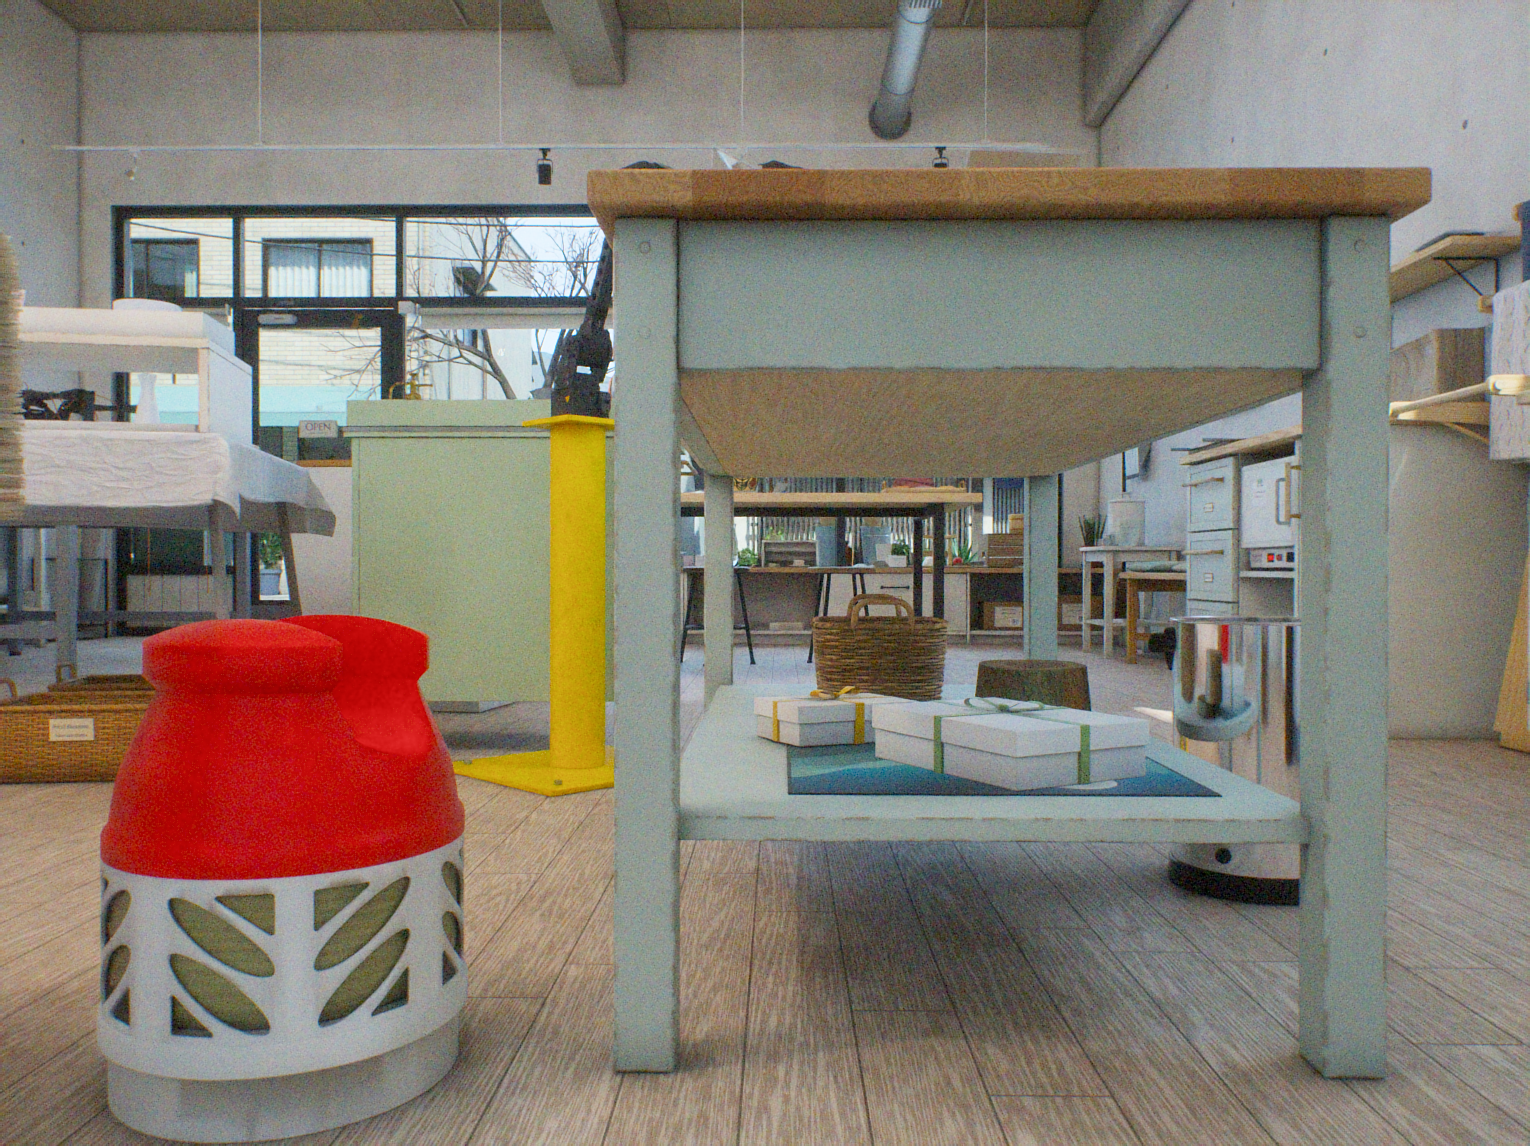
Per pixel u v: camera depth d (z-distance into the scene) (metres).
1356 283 1.038
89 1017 1.182
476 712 3.672
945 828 1.077
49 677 4.800
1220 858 1.613
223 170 7.567
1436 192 3.638
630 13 7.308
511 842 1.938
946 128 7.492
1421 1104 0.996
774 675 4.956
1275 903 1.583
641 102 7.522
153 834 0.934
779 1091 1.018
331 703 0.978
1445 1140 0.933
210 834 0.923
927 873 1.746
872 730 1.521
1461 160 3.505
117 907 0.967
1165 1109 0.986
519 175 7.537
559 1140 0.930
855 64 7.499
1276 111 4.815
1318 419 1.057
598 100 7.526
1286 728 1.586
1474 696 3.151
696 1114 0.975
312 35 7.553
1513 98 3.256
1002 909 1.563
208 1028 0.918
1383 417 1.039
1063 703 1.507
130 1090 0.948
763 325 1.059
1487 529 3.147
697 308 1.060
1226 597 3.997
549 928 1.477
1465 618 3.150
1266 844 1.591
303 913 0.931
